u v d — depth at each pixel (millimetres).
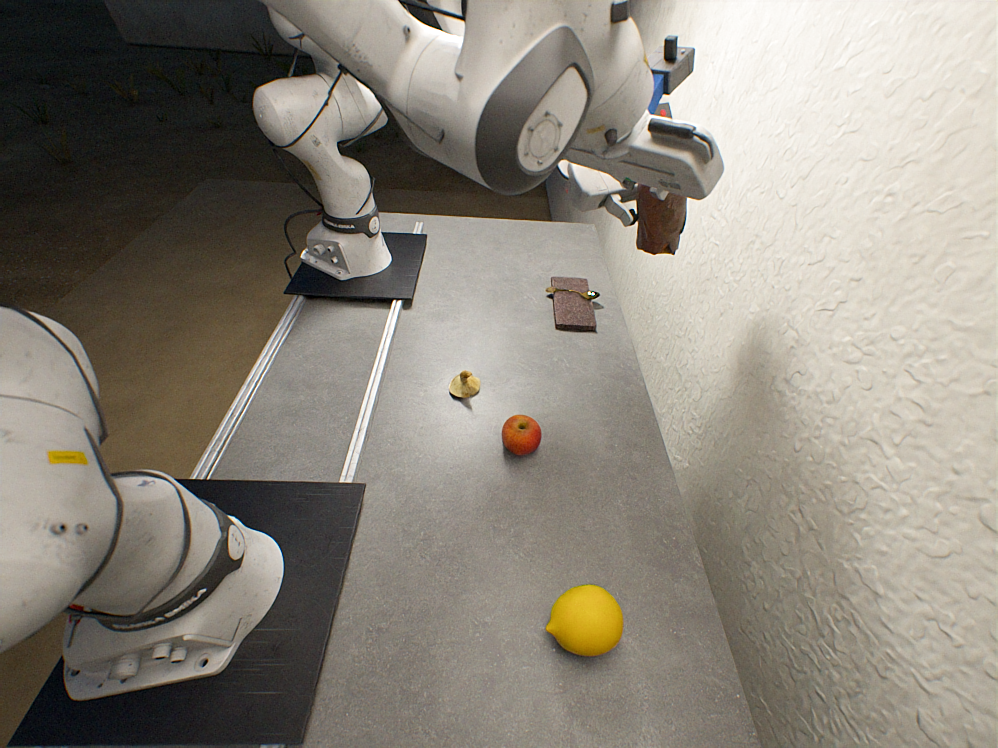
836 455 479
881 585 420
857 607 446
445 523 596
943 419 369
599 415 750
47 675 1020
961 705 347
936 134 384
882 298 430
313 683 442
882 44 441
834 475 481
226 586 424
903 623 397
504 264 1074
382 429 700
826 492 491
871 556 432
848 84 482
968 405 350
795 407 545
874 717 422
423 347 843
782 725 547
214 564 396
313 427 695
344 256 911
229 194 2805
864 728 433
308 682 443
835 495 479
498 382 790
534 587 545
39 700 420
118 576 307
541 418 737
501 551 574
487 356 837
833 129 501
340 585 510
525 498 630
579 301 957
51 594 212
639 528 609
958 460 356
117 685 425
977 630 338
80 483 243
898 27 424
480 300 963
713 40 788
